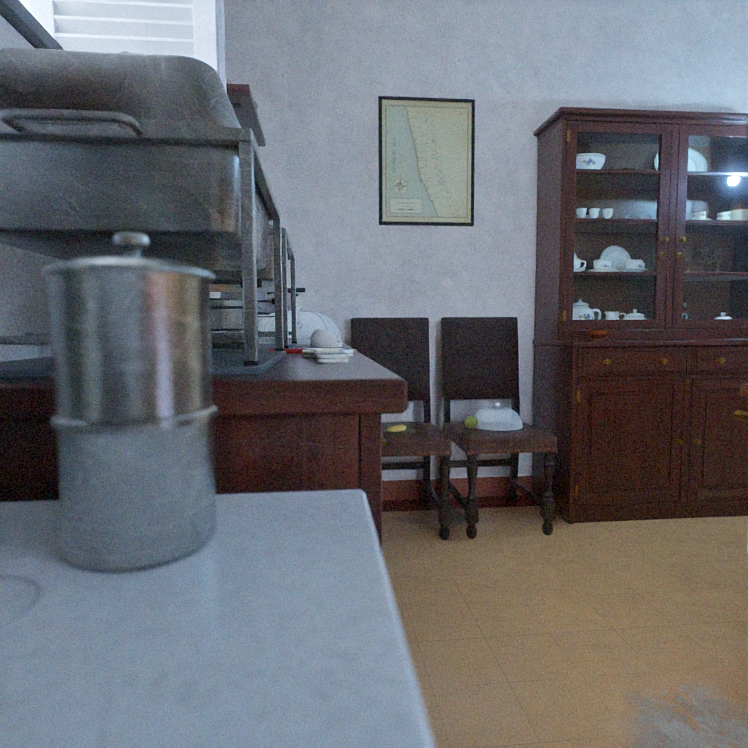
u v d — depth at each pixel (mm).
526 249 2841
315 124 2683
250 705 172
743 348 2511
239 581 257
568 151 2516
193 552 286
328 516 346
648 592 1850
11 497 441
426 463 2728
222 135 475
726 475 2556
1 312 771
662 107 2853
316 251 2733
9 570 271
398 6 2678
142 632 214
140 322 258
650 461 2512
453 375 2706
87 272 251
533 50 2762
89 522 262
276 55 2638
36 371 472
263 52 2631
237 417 454
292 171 2690
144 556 266
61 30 1471
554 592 1854
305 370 541
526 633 1606
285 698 175
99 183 485
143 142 483
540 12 2750
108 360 255
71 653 201
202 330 287
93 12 1471
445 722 1245
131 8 1470
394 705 172
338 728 162
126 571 267
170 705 172
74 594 246
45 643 207
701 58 2853
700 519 2549
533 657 1489
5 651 202
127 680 185
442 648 1534
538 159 2781
